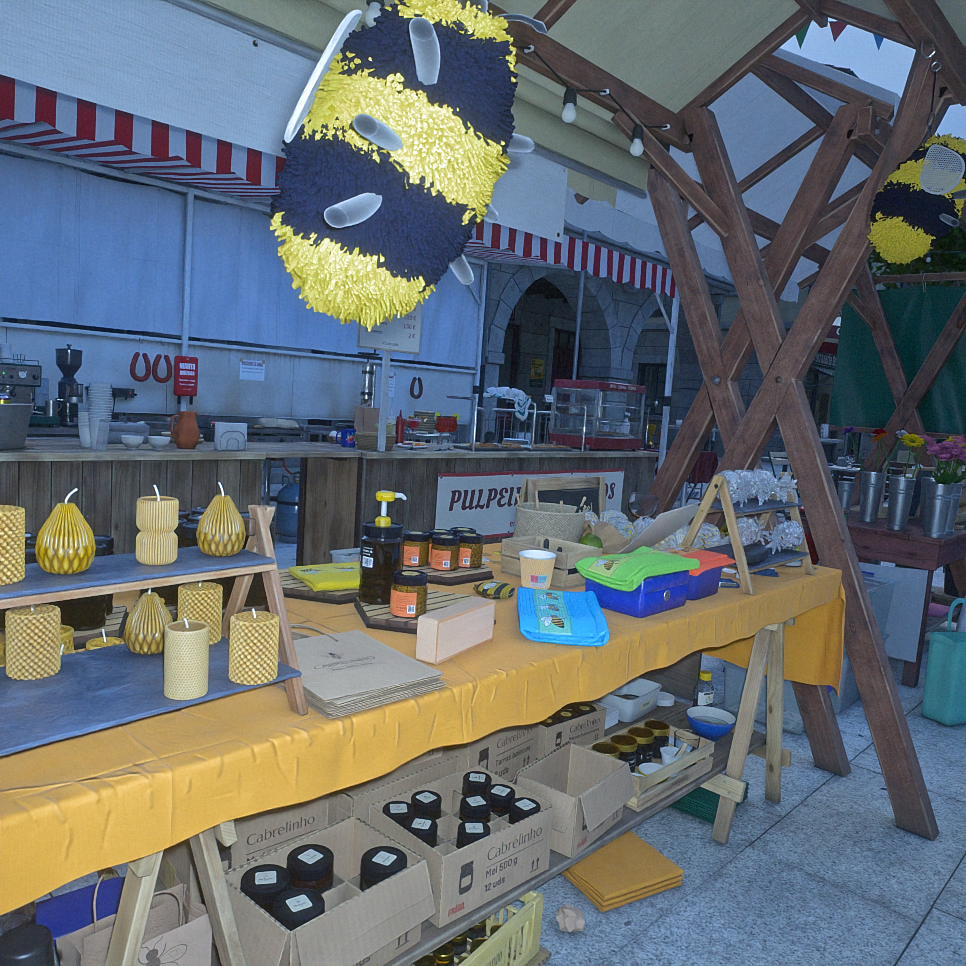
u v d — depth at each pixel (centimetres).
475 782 173.0
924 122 222.7
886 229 197.6
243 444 370.9
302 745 99.6
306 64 202.1
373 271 75.6
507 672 127.9
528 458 510.8
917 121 223.9
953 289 459.7
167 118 178.7
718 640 181.4
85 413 328.5
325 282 77.0
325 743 102.2
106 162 489.9
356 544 422.1
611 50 242.7
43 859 77.7
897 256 201.1
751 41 258.4
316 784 101.7
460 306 739.4
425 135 69.1
